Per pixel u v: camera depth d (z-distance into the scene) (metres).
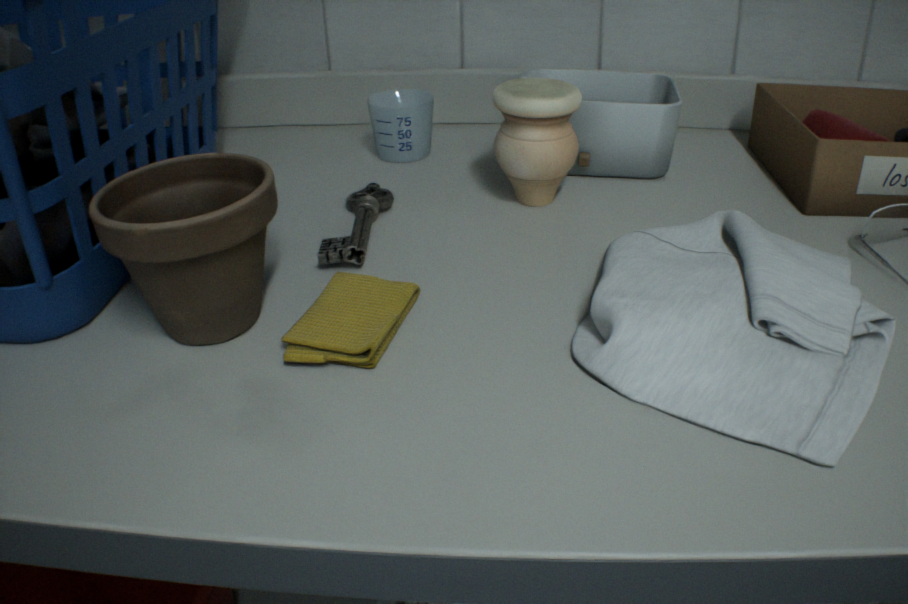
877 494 0.346
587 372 0.439
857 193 0.601
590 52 0.804
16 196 0.402
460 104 0.810
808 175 0.601
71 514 0.347
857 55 0.778
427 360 0.453
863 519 0.333
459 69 0.800
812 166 0.593
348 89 0.809
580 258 0.557
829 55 0.782
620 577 0.328
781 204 0.635
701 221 0.554
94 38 0.440
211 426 0.404
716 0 0.762
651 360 0.416
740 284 0.470
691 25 0.779
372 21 0.802
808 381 0.402
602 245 0.574
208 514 0.349
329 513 0.350
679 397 0.408
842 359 0.426
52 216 0.489
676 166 0.710
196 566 0.346
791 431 0.381
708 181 0.679
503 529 0.340
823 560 0.317
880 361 0.431
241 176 0.485
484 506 0.352
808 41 0.776
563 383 0.431
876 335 0.446
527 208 0.633
